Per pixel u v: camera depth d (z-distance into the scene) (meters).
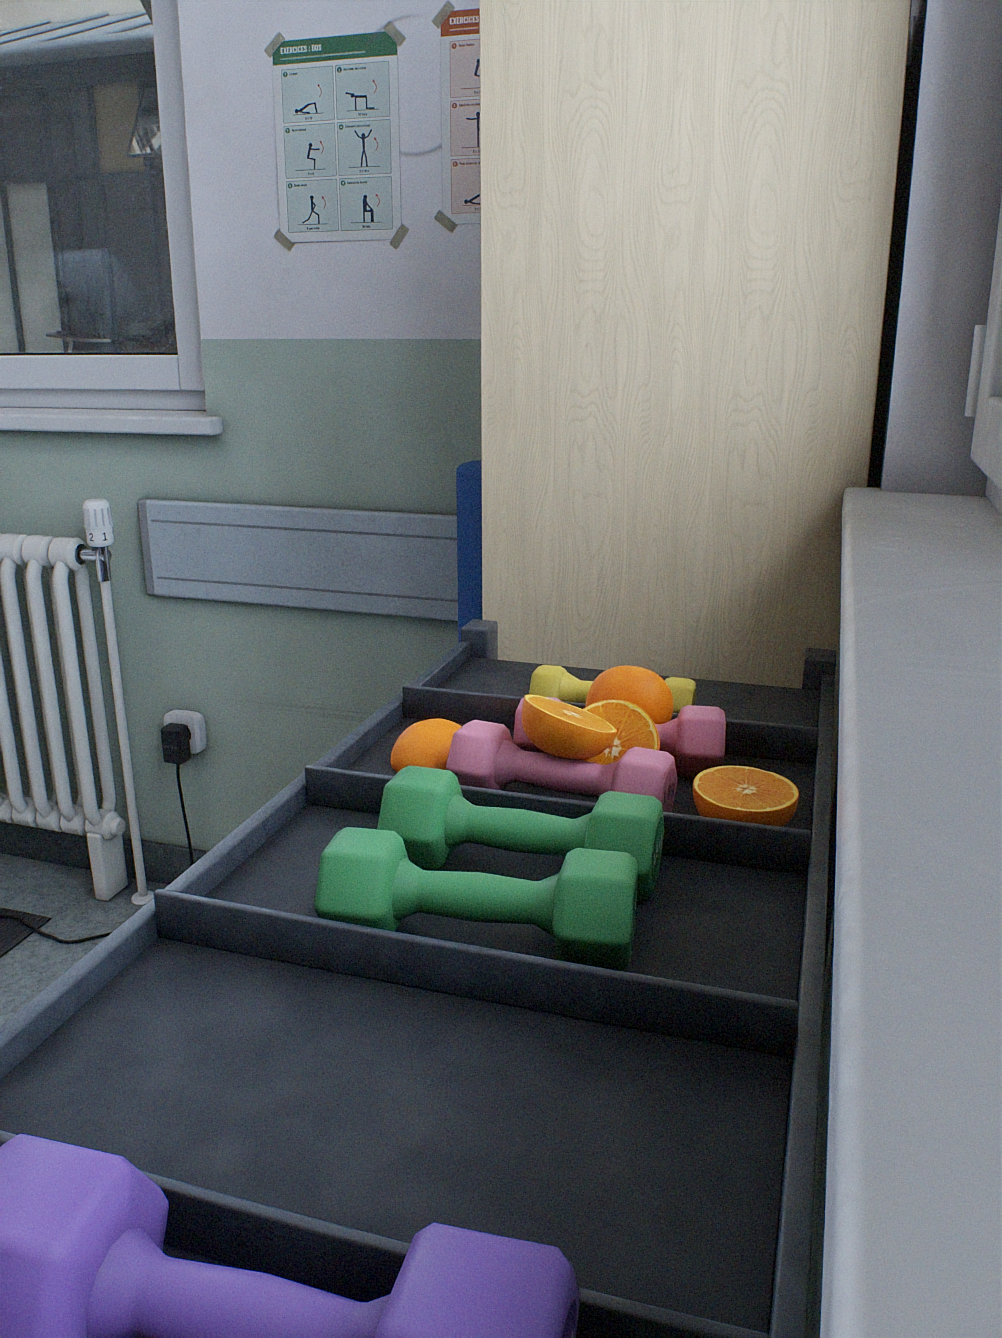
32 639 2.035
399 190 1.624
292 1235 0.377
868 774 0.387
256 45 1.621
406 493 1.772
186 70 1.666
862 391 1.028
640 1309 0.342
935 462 1.009
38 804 2.078
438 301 1.659
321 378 1.756
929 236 0.952
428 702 0.933
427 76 1.561
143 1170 0.438
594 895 0.558
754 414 1.064
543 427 1.133
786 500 1.080
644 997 0.521
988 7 0.884
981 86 0.904
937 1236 0.189
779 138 0.982
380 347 1.710
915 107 0.978
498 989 0.546
